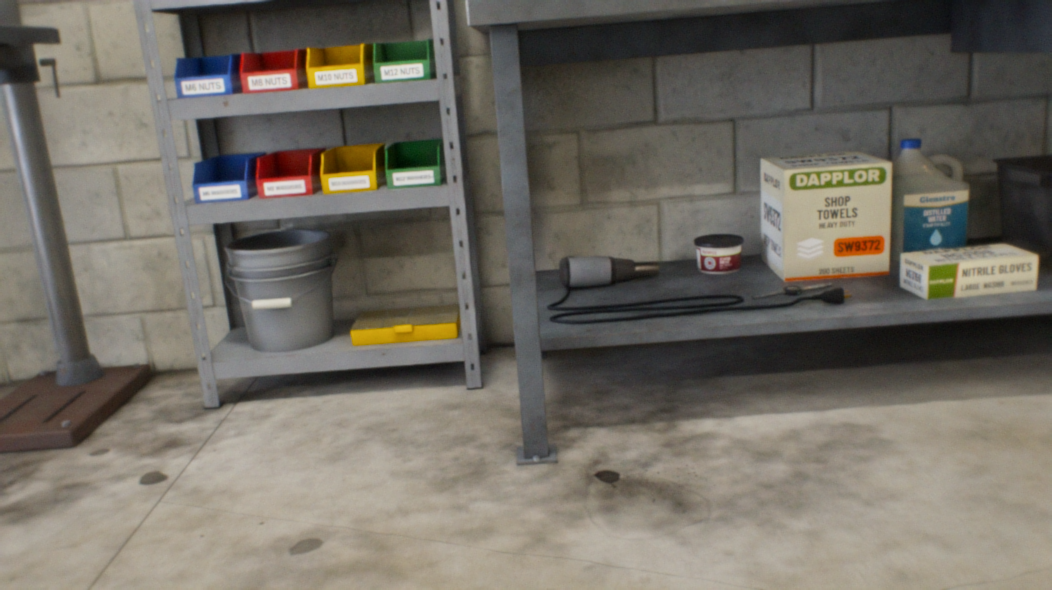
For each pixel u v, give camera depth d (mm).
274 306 2201
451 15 2321
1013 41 1963
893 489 1620
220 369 2243
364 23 2337
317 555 1548
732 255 2254
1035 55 2375
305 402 2259
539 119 2402
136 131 2399
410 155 2329
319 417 2156
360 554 1541
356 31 2342
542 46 2263
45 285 2339
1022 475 1635
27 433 2077
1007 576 1346
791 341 2431
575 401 2133
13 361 2556
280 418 2168
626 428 1962
